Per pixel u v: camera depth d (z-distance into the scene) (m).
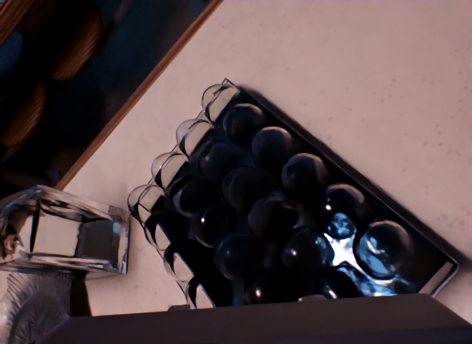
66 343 0.091
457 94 0.407
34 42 2.881
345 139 0.462
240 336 0.088
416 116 0.424
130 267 0.599
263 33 0.581
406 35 0.456
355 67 0.481
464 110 0.399
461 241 0.369
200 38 0.656
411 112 0.428
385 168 0.427
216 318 0.100
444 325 0.086
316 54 0.518
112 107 2.107
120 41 2.244
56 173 2.207
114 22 1.641
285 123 0.505
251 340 0.086
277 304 0.106
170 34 2.003
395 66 0.453
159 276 0.562
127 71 2.123
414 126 0.422
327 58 0.507
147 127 0.668
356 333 0.085
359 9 0.501
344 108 0.474
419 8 0.456
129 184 0.653
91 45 1.498
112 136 0.716
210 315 0.102
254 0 0.610
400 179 0.415
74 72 1.524
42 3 2.995
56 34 1.662
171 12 2.051
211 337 0.089
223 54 0.615
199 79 0.630
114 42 2.276
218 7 0.653
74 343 0.091
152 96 0.684
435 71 0.426
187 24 1.949
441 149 0.401
